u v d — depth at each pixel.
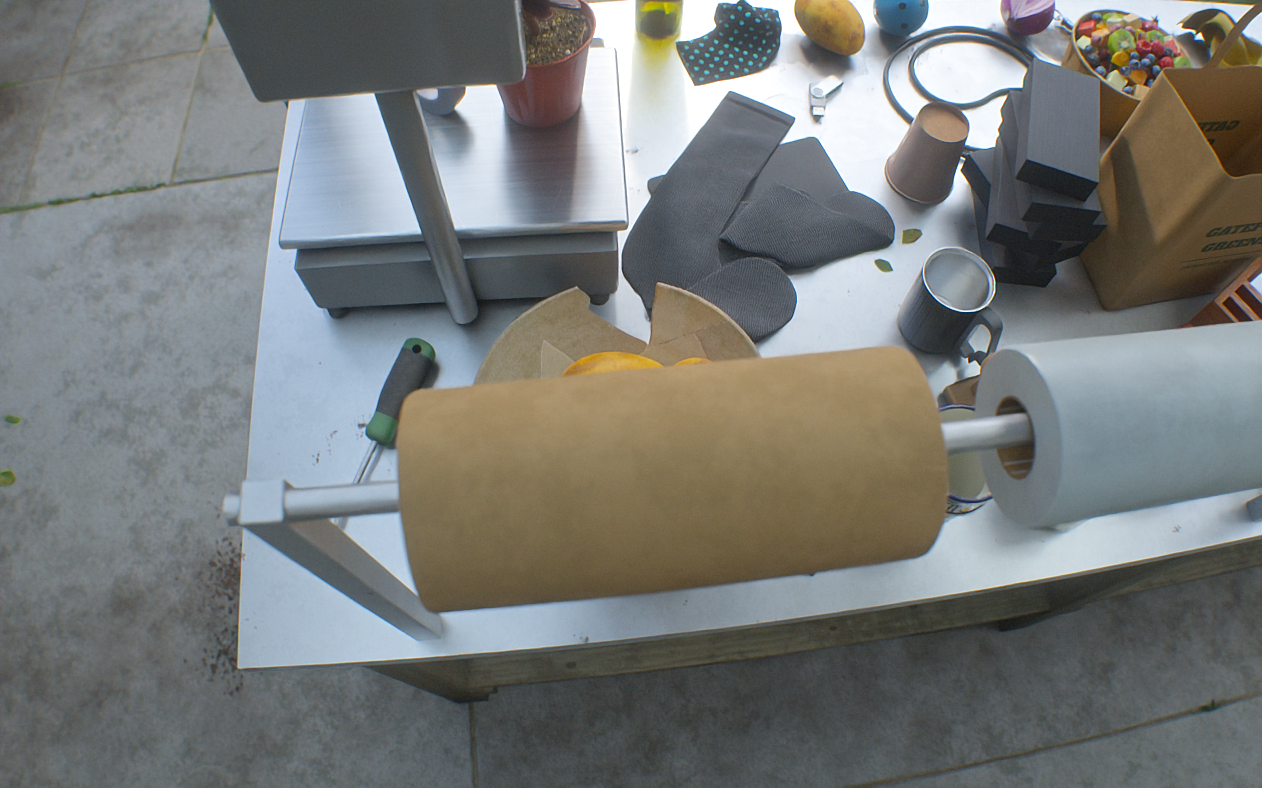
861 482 0.344
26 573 1.543
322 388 0.779
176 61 2.185
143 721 1.428
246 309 1.826
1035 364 0.376
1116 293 0.805
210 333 1.798
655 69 0.966
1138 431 0.359
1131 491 0.369
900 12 0.951
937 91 0.962
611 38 0.989
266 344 0.799
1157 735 1.438
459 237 0.740
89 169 2.013
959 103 0.946
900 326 0.811
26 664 1.461
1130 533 0.724
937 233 0.869
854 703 1.477
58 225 1.932
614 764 1.428
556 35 0.724
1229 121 0.766
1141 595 1.561
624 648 1.310
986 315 0.732
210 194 1.971
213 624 1.517
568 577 0.347
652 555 0.345
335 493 0.365
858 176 0.900
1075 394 0.362
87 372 1.750
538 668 1.294
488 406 0.357
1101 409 0.360
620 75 0.961
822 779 1.417
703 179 0.885
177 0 2.307
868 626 1.328
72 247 1.902
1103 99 0.898
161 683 1.462
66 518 1.599
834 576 0.708
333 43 0.474
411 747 1.432
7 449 1.663
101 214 1.946
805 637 1.320
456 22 0.470
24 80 2.171
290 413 0.767
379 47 0.481
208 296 1.841
